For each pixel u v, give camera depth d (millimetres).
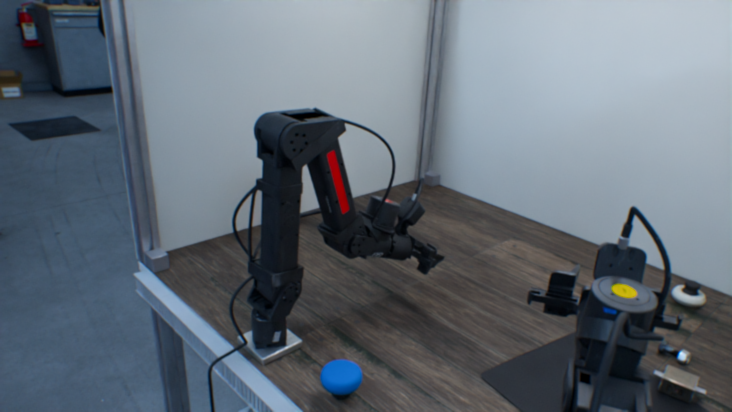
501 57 1536
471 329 1085
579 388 509
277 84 1356
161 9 1111
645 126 1303
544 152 1513
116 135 4798
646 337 512
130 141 1119
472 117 1657
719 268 1263
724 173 1207
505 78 1543
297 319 1083
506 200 1643
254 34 1269
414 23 1601
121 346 2227
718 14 1144
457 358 1001
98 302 2497
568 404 524
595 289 551
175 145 1230
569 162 1467
